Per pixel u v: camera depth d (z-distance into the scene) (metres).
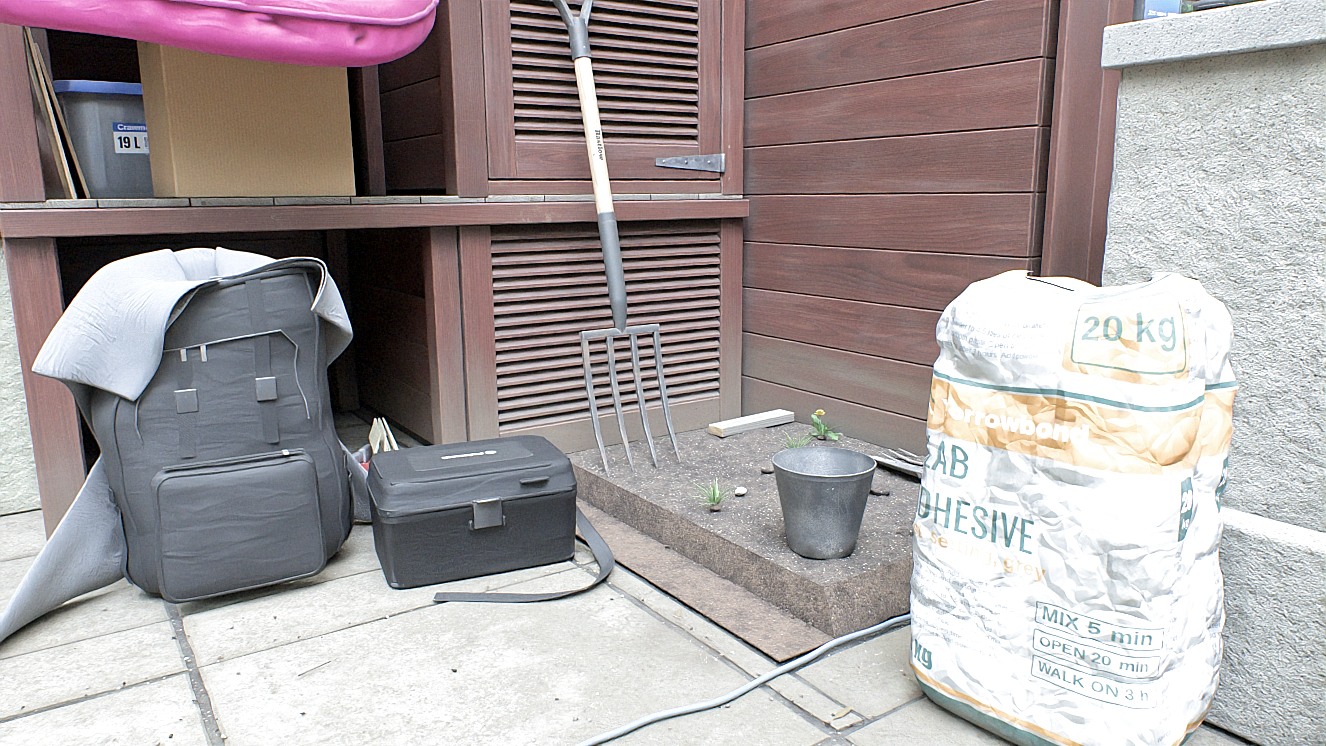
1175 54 1.250
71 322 1.324
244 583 1.395
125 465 1.359
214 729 1.092
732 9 2.202
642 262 2.185
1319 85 1.134
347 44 1.462
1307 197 1.158
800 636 1.285
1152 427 0.860
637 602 1.422
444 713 1.113
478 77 1.874
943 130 1.818
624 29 2.063
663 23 2.111
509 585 1.488
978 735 1.055
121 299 1.335
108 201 1.547
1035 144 1.656
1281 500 1.224
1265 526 1.016
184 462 1.380
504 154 1.936
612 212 1.911
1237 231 1.231
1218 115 1.235
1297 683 0.986
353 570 1.538
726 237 2.299
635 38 2.097
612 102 2.074
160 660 1.248
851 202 2.045
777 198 2.248
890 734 1.059
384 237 2.327
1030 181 1.672
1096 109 1.656
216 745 1.060
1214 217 1.253
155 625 1.351
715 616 1.348
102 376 1.331
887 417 2.029
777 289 2.287
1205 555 0.959
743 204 2.282
